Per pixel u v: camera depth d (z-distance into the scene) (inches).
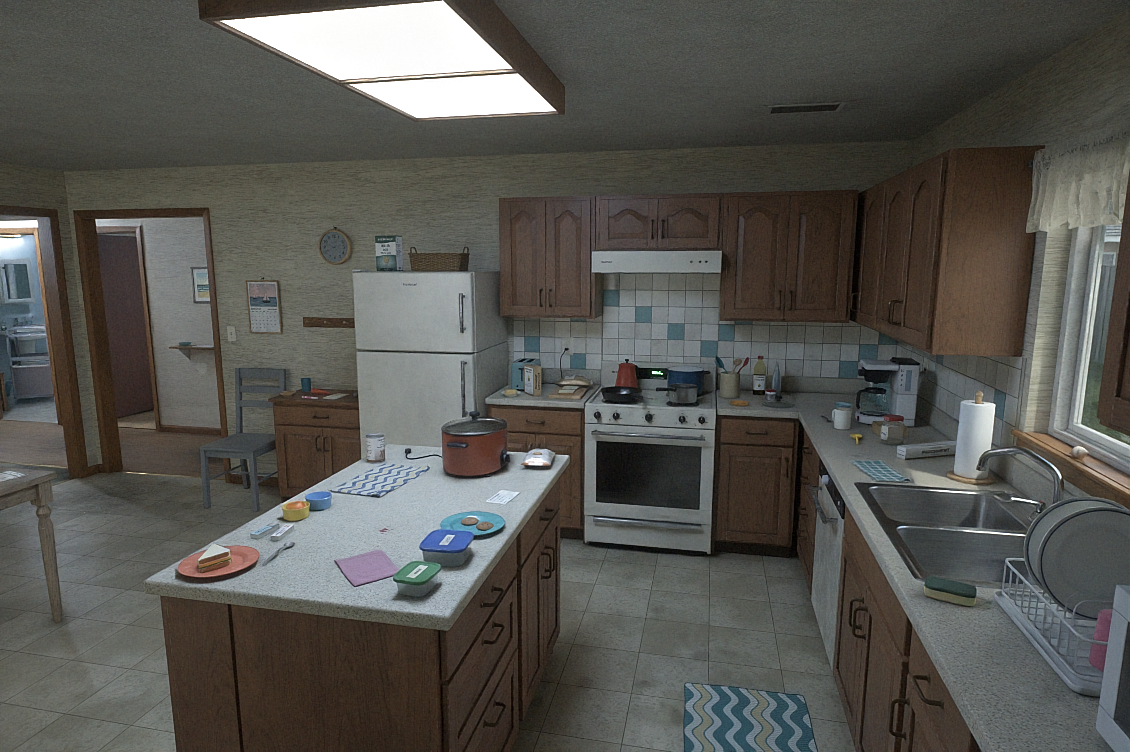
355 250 192.49
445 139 156.30
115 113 128.97
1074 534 59.81
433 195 184.84
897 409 134.49
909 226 113.19
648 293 176.15
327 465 186.78
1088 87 84.08
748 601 138.95
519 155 177.96
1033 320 96.20
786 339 170.48
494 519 85.09
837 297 154.53
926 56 93.89
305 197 193.23
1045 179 94.21
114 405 224.85
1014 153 95.19
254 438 198.13
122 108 124.83
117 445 226.55
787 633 126.93
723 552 162.52
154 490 207.39
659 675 114.02
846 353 167.89
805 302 156.29
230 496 201.97
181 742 73.80
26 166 198.12
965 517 96.56
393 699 66.83
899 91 113.01
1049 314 94.67
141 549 164.54
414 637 65.14
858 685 89.30
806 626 129.37
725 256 159.22
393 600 65.65
